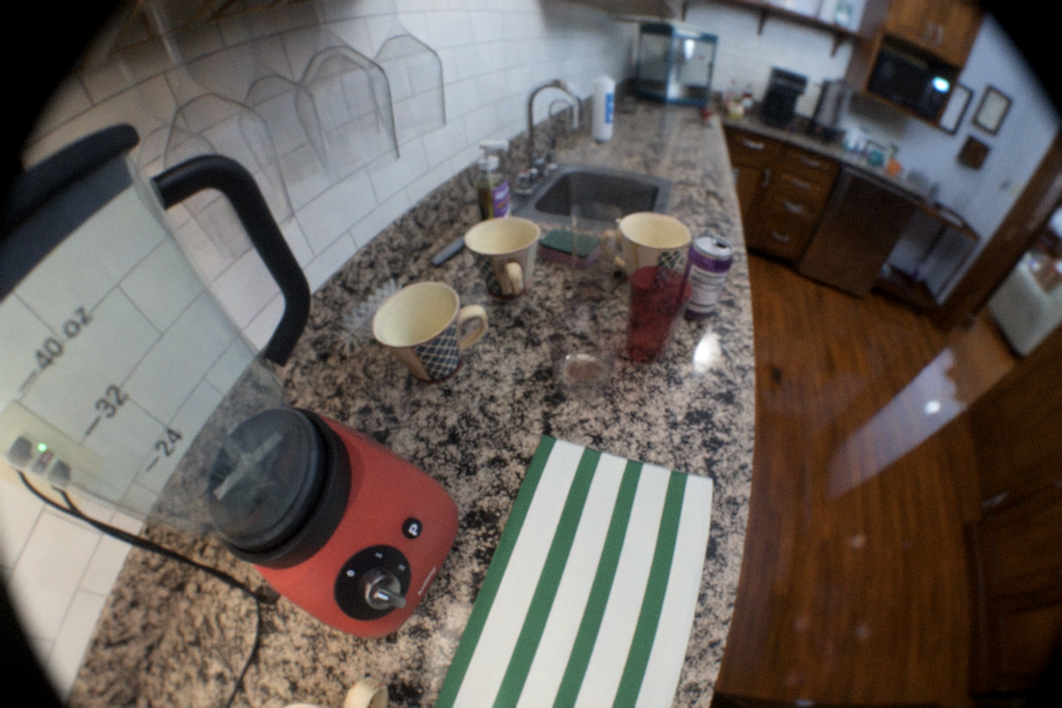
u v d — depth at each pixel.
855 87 1.161
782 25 1.211
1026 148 0.709
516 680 0.250
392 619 0.250
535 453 0.384
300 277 0.180
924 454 1.227
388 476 0.253
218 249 0.273
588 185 0.898
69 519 0.140
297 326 0.191
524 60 0.705
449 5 0.406
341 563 0.210
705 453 0.382
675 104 1.642
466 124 0.619
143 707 0.162
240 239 0.296
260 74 0.223
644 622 0.277
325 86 0.307
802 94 1.264
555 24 0.758
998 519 0.762
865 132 1.369
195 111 0.181
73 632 0.118
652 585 0.297
